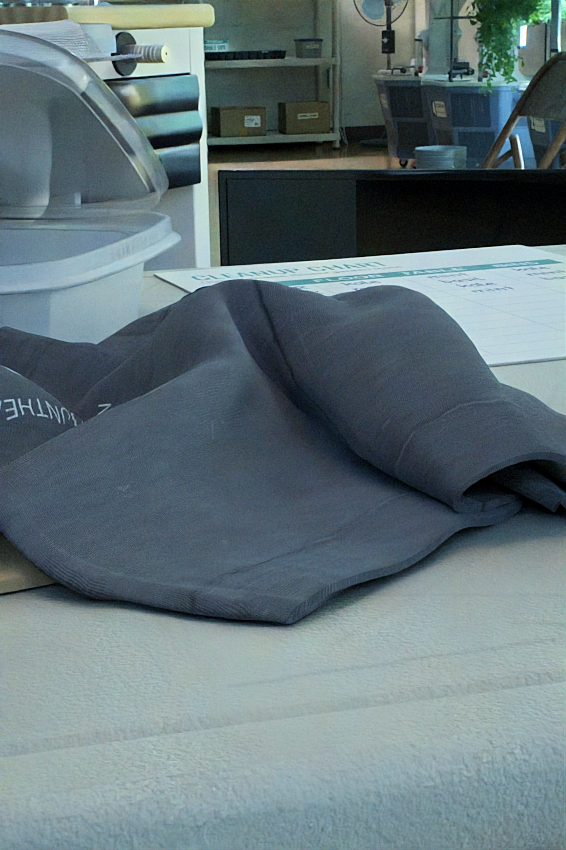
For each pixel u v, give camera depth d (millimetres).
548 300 765
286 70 10924
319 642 363
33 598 394
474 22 7353
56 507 406
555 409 566
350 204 2849
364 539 415
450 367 452
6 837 289
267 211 2885
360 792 305
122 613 383
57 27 704
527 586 395
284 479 457
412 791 308
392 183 2824
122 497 418
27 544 396
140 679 345
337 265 884
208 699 334
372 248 2858
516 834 316
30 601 392
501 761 313
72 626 375
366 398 458
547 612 378
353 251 2867
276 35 10856
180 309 508
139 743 315
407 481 441
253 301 511
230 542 411
